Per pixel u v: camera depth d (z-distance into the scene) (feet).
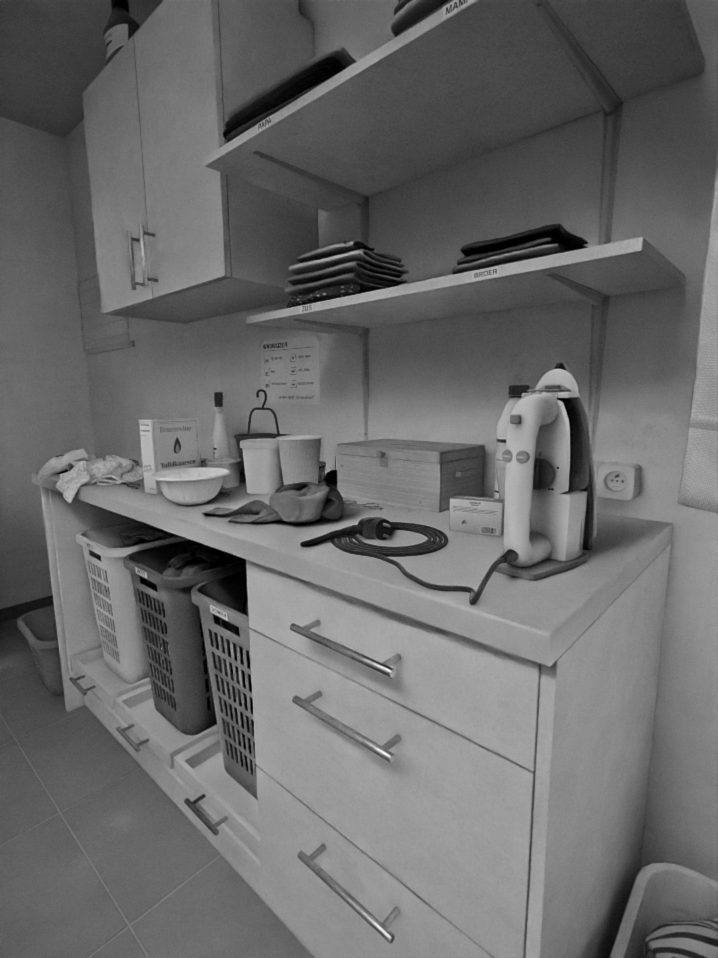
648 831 3.425
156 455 4.162
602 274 2.600
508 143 3.450
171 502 3.860
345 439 4.919
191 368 6.710
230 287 4.535
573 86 2.822
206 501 3.819
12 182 8.099
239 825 3.613
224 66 3.917
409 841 2.334
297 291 3.845
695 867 3.252
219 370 6.262
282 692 2.889
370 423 4.671
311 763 2.783
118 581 5.249
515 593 2.003
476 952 2.142
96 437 9.304
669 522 3.104
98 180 5.475
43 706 6.196
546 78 2.748
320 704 2.661
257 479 4.110
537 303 3.394
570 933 2.236
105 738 5.597
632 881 3.295
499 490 3.473
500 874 2.005
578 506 2.247
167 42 4.251
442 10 2.317
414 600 2.035
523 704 1.838
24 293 8.373
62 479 4.731
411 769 2.266
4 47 6.364
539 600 1.932
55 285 8.696
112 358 8.381
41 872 4.012
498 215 3.593
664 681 3.237
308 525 3.114
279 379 5.485
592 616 1.981
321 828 2.797
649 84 2.811
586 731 2.093
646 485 3.165
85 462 4.915
